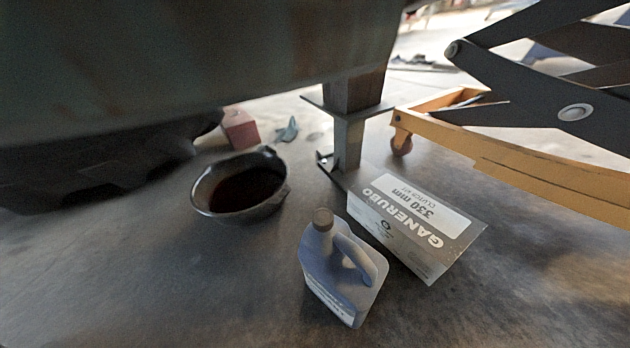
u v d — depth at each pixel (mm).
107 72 98
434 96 919
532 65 1841
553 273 544
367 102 657
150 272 622
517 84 541
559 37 704
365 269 344
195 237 705
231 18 106
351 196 655
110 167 802
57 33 88
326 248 361
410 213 557
